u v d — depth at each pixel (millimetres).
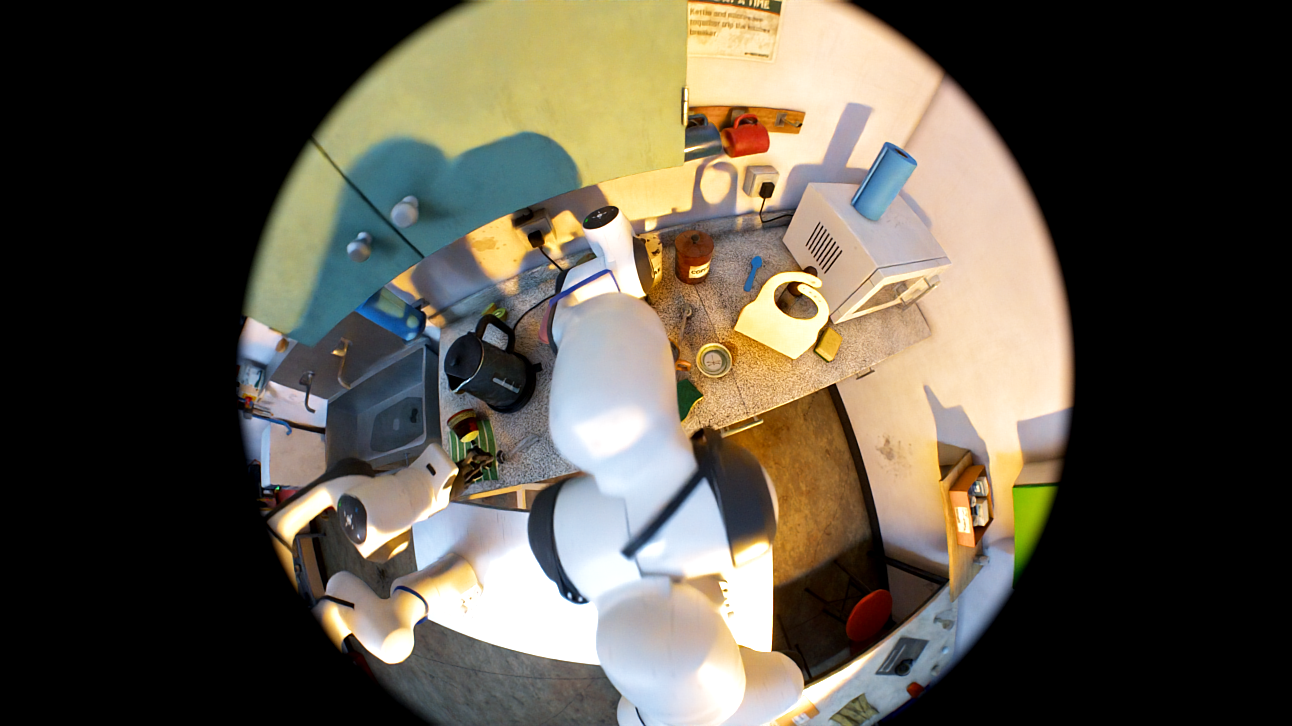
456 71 98
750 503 156
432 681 839
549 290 791
